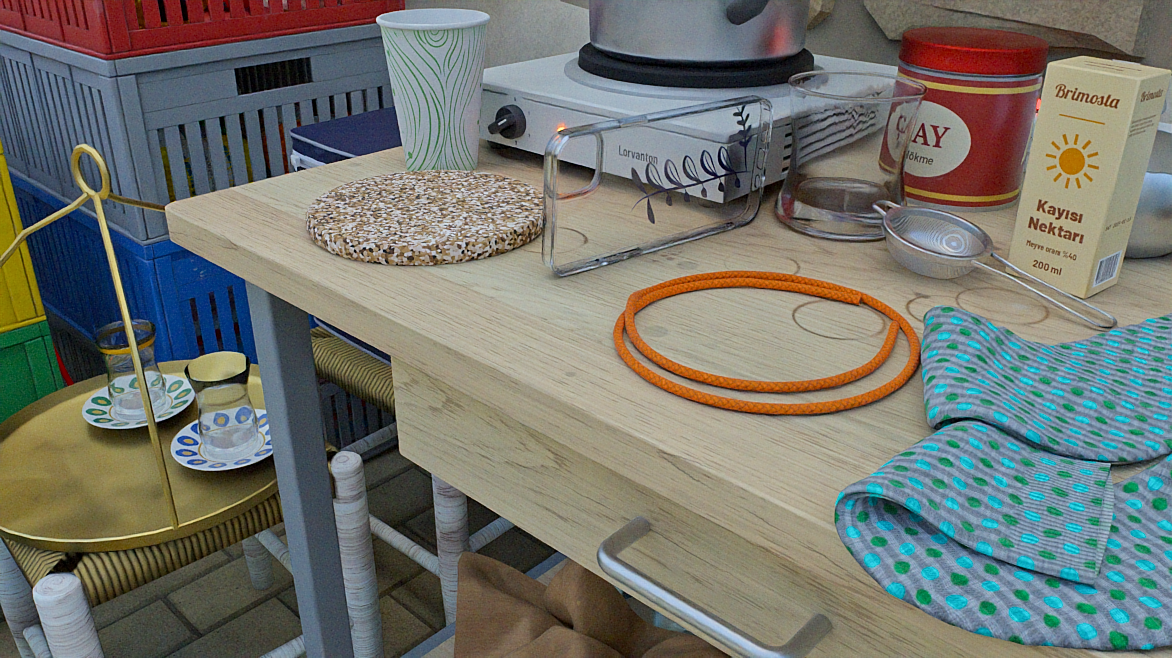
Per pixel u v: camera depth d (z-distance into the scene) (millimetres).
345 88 1241
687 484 379
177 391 996
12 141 1331
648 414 405
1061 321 489
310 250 572
